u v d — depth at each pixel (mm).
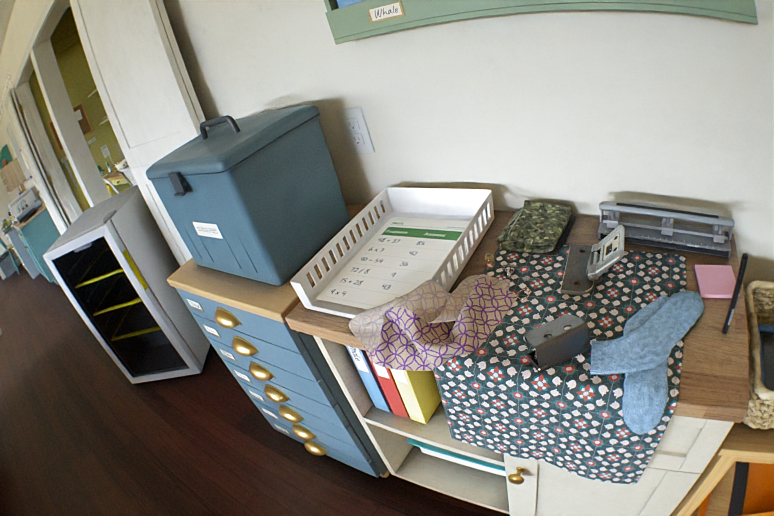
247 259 894
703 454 463
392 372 874
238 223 820
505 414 609
